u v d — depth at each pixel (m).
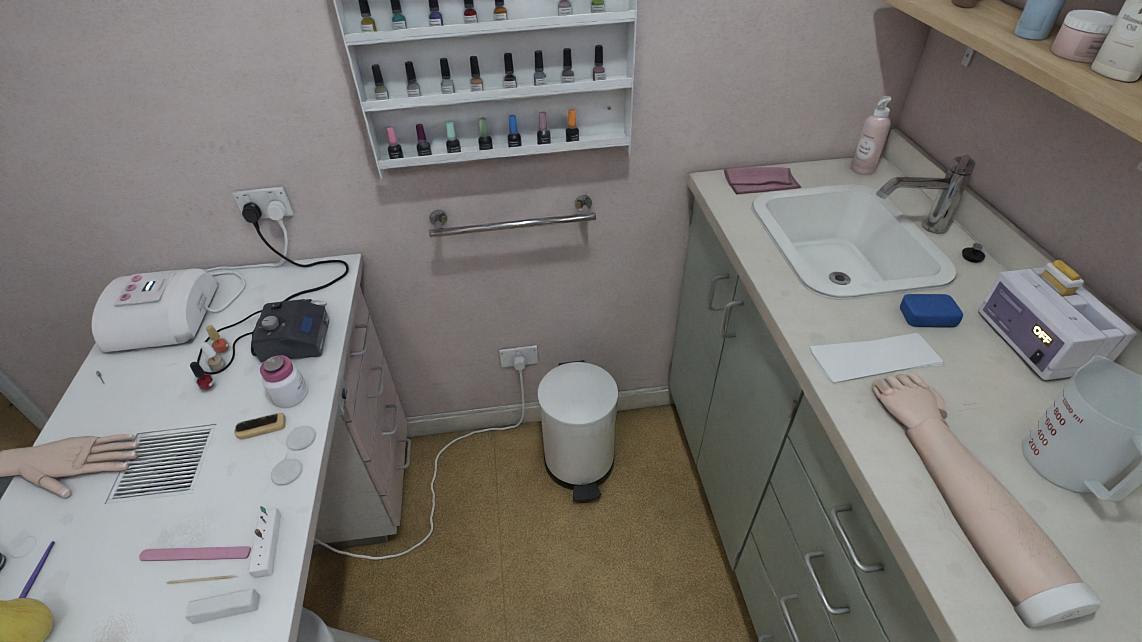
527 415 2.004
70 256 1.395
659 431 1.981
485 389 1.908
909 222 1.248
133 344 1.252
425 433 2.001
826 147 1.456
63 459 1.030
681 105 1.335
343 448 1.388
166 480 1.080
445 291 1.614
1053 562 0.678
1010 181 1.126
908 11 1.107
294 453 1.058
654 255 1.621
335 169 1.335
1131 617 0.671
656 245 1.598
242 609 0.845
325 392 1.160
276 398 1.113
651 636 1.515
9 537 0.954
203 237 1.408
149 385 1.192
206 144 1.258
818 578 1.042
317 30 1.136
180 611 0.860
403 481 1.879
